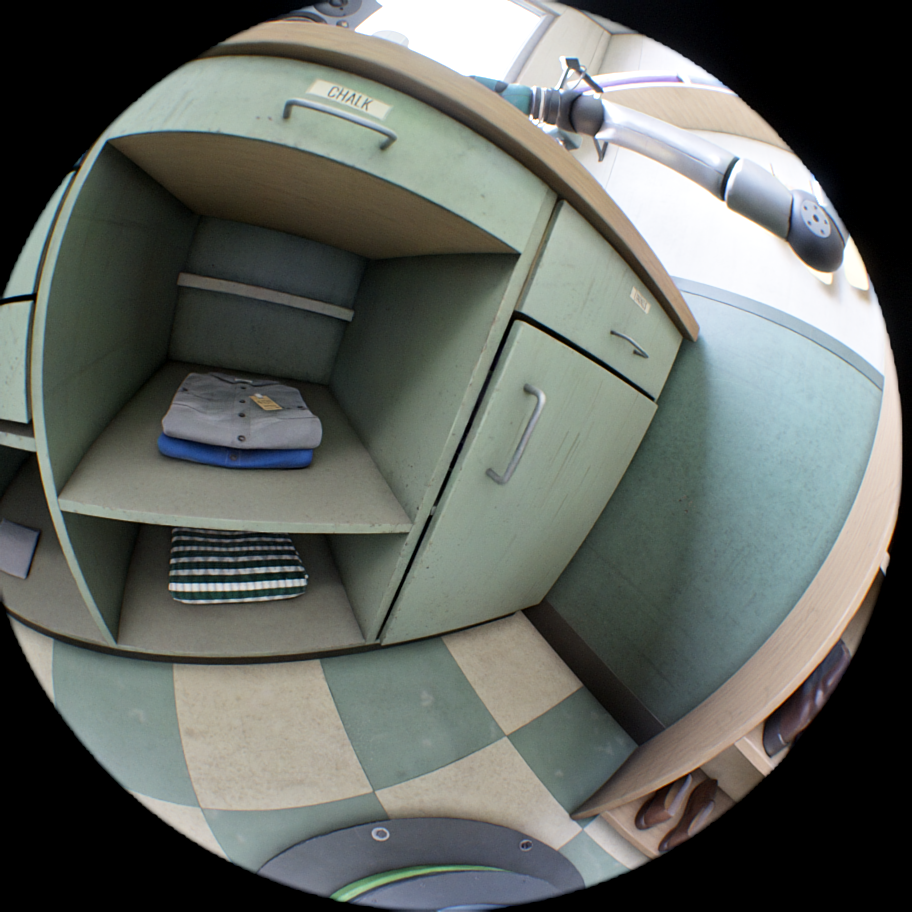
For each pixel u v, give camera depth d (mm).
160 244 350
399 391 514
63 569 297
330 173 219
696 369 570
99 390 280
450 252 419
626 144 241
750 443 462
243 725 360
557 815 323
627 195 681
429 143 209
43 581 237
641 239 345
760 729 166
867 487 183
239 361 736
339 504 416
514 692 625
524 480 480
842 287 214
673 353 561
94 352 243
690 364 582
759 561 412
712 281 517
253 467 397
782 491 393
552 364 393
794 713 120
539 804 352
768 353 423
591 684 663
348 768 365
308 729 410
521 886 113
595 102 223
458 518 450
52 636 212
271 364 783
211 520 296
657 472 639
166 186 248
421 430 447
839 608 134
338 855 177
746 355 467
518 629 831
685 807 214
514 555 583
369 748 417
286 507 367
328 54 111
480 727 519
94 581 256
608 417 516
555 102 240
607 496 668
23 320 90
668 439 623
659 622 569
